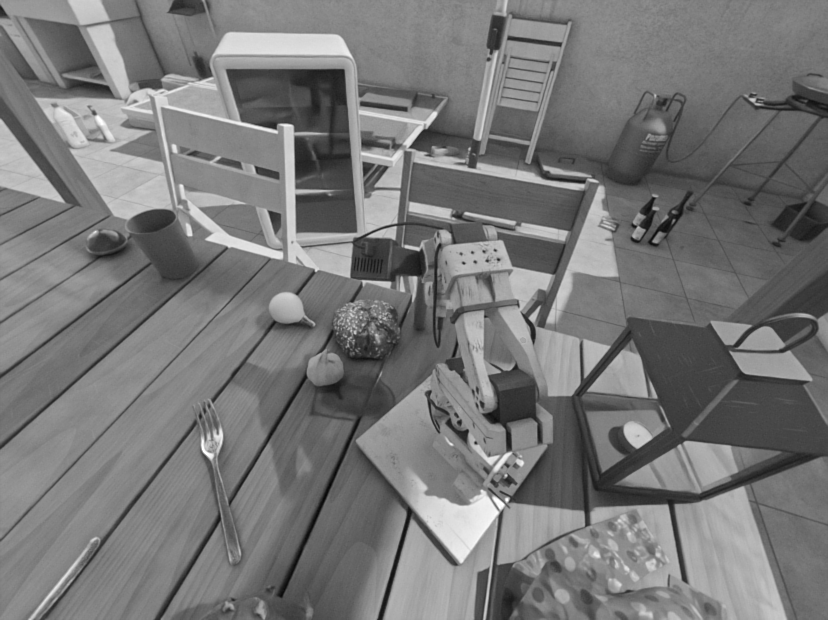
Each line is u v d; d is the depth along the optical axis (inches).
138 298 23.17
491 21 66.20
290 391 19.18
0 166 88.97
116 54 120.17
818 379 57.51
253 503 15.36
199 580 13.45
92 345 20.46
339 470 16.53
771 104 76.07
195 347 20.78
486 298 10.83
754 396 11.27
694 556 14.95
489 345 22.18
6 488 15.18
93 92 129.24
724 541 15.40
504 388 9.39
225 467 16.31
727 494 16.78
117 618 12.58
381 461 16.49
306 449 17.09
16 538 14.00
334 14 106.04
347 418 18.28
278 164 34.19
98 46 114.67
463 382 12.32
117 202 80.88
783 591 37.58
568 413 19.24
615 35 90.42
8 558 13.56
